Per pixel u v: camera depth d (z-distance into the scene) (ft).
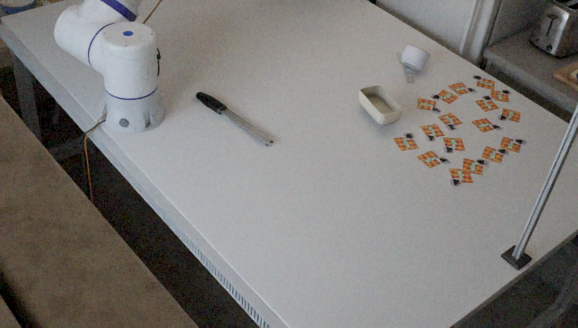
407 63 8.125
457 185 6.720
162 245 9.670
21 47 7.882
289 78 7.855
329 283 5.662
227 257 5.775
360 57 8.333
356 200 6.436
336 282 5.676
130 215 10.047
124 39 6.429
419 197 6.544
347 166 6.790
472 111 7.694
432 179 6.757
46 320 0.307
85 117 7.019
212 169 6.582
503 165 7.021
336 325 5.351
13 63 8.705
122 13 6.786
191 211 6.139
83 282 0.325
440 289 5.714
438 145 7.173
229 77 7.764
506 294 9.543
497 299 9.462
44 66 7.636
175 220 6.053
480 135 7.370
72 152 10.005
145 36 6.500
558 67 8.507
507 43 8.837
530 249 6.153
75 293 0.320
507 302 9.436
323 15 9.035
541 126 7.600
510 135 7.420
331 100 7.605
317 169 6.717
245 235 5.981
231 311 8.929
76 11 6.816
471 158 7.060
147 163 6.564
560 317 8.525
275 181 6.534
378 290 5.651
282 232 6.047
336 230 6.122
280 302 5.472
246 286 5.575
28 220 0.351
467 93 7.958
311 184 6.547
